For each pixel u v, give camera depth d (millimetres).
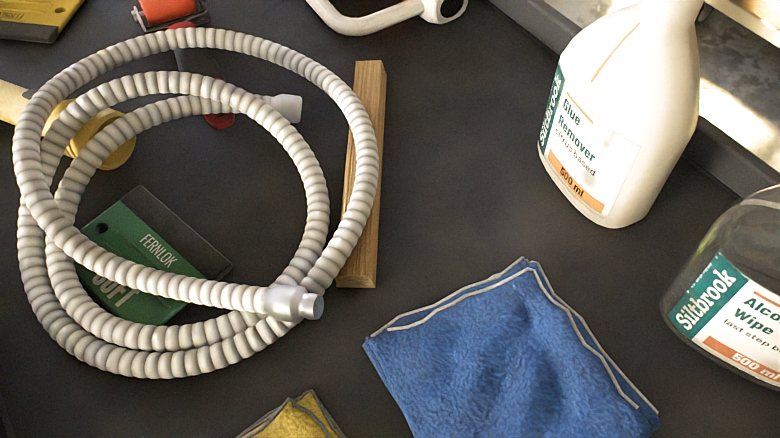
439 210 431
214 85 438
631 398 347
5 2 566
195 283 370
